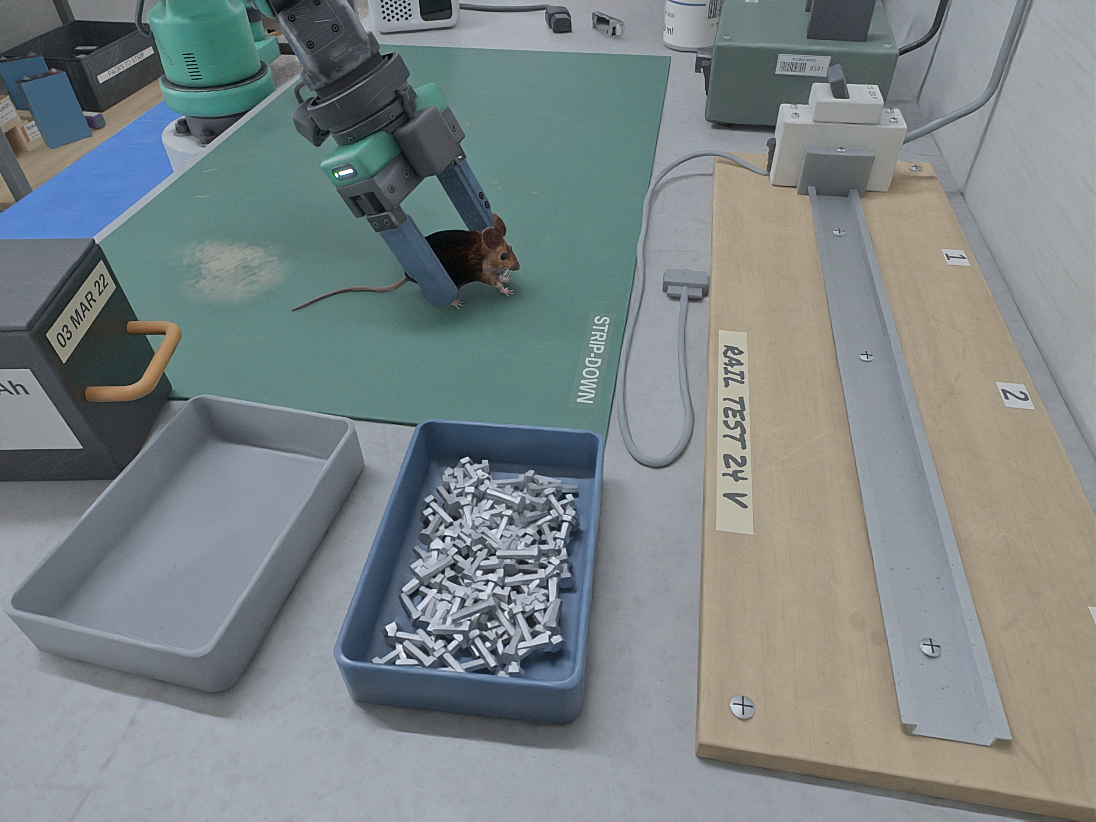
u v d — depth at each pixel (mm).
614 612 313
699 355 440
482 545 326
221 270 512
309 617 313
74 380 333
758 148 655
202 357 440
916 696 271
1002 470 353
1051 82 463
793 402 391
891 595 295
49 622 279
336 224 558
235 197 592
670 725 277
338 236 544
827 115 533
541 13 975
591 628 308
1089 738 260
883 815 254
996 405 387
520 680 259
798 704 270
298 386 420
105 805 259
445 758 270
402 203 581
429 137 402
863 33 626
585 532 340
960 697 270
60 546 306
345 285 496
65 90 2265
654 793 260
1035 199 467
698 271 494
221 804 259
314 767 268
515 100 740
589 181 605
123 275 509
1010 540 323
